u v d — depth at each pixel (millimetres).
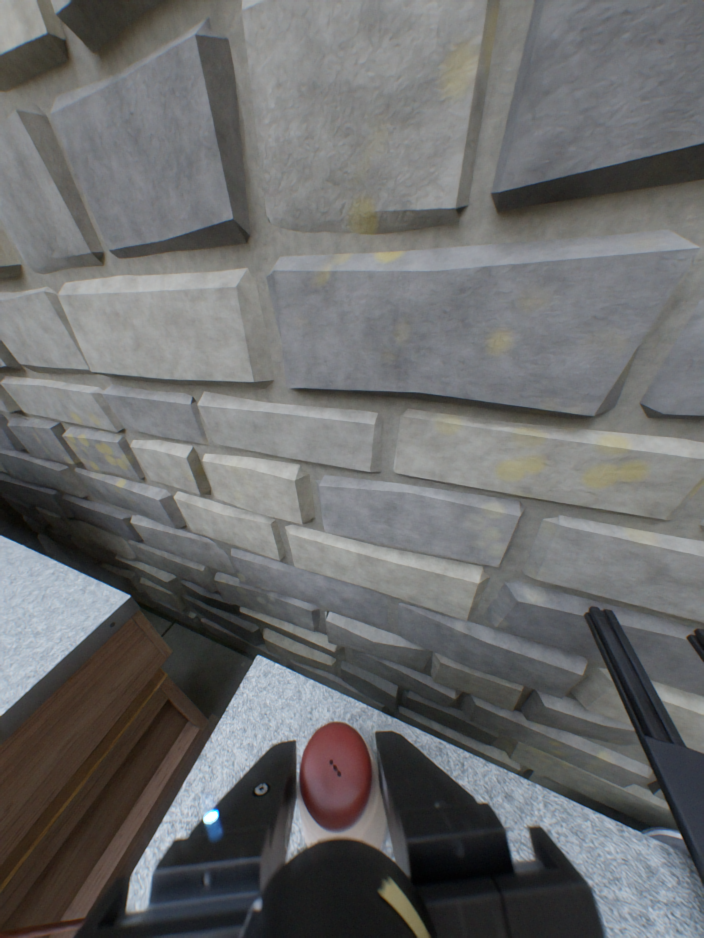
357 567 520
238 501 546
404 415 341
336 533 491
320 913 64
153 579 1016
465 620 516
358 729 235
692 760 194
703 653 264
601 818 191
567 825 189
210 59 232
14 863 301
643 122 171
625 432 274
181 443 550
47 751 296
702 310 213
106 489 765
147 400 492
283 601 729
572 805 196
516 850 182
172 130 267
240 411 421
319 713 246
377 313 280
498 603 449
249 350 361
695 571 298
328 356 323
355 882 70
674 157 177
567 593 400
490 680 556
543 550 366
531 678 494
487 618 482
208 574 832
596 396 247
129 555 989
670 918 160
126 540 956
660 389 244
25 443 796
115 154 302
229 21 226
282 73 225
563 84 174
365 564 506
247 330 349
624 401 262
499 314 242
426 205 232
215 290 335
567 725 540
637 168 185
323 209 264
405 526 425
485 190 224
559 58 169
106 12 244
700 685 378
